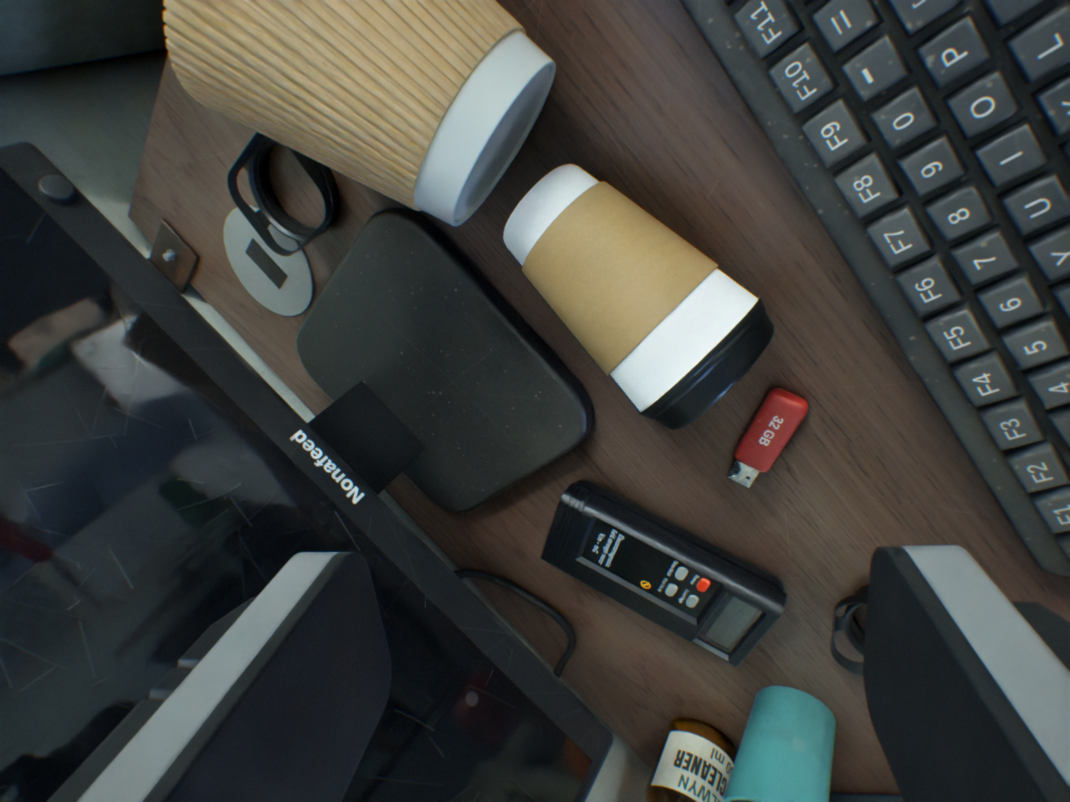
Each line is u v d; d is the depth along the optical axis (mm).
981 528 282
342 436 394
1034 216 195
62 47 467
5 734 209
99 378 265
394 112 217
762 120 219
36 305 263
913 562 58
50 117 480
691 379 237
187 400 280
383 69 210
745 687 421
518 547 457
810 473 309
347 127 223
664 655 444
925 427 270
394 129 220
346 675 70
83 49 482
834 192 220
